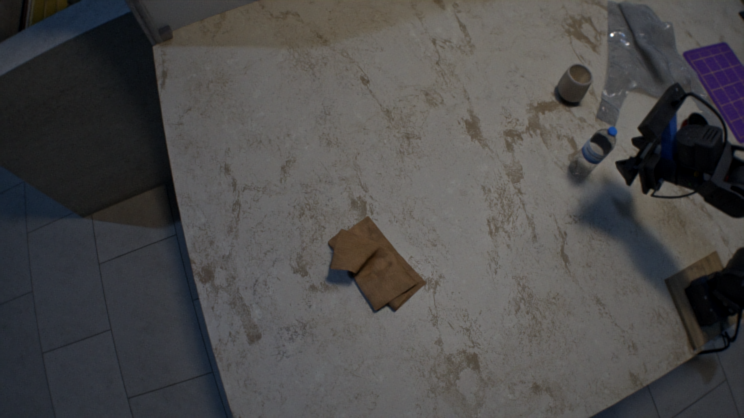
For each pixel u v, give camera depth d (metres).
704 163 0.609
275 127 0.986
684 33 1.085
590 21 1.087
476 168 0.947
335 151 0.964
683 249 0.880
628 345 0.818
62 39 1.061
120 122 1.463
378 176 0.944
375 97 1.007
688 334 0.812
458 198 0.926
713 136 0.593
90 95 1.285
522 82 1.019
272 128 0.986
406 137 0.973
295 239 0.902
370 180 0.941
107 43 1.140
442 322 0.845
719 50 1.065
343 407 0.796
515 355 0.821
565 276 0.868
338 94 1.011
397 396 0.802
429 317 0.849
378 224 0.910
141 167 1.756
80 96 1.268
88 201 1.802
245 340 0.838
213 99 1.016
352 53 1.050
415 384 0.808
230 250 0.897
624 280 0.862
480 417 0.785
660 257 0.875
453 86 1.015
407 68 1.033
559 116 0.988
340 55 1.048
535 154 0.957
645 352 0.812
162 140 1.659
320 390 0.807
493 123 0.982
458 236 0.899
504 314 0.847
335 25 1.080
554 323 0.838
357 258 0.828
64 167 1.532
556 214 0.911
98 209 1.892
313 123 0.988
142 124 1.526
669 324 0.828
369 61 1.041
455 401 0.796
